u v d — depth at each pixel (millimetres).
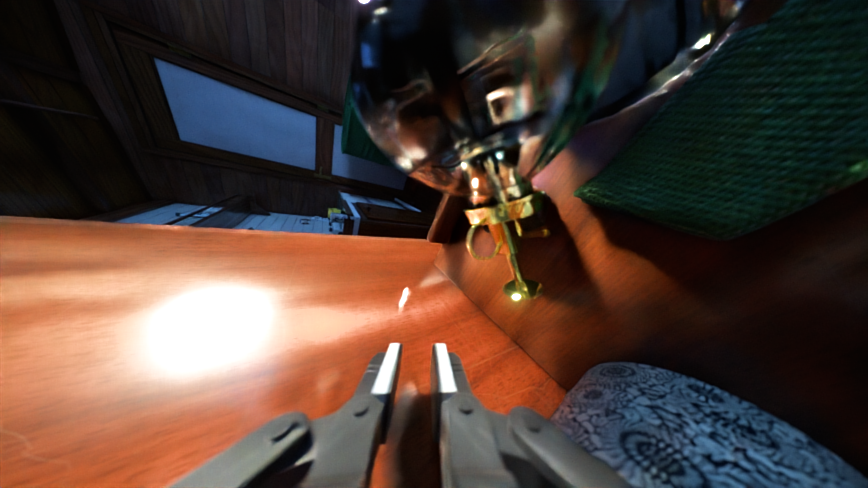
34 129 786
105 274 116
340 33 1229
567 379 117
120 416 65
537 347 133
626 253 96
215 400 75
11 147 737
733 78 66
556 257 125
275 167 1507
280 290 141
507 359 132
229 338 98
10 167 733
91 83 961
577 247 115
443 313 163
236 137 1314
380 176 1945
